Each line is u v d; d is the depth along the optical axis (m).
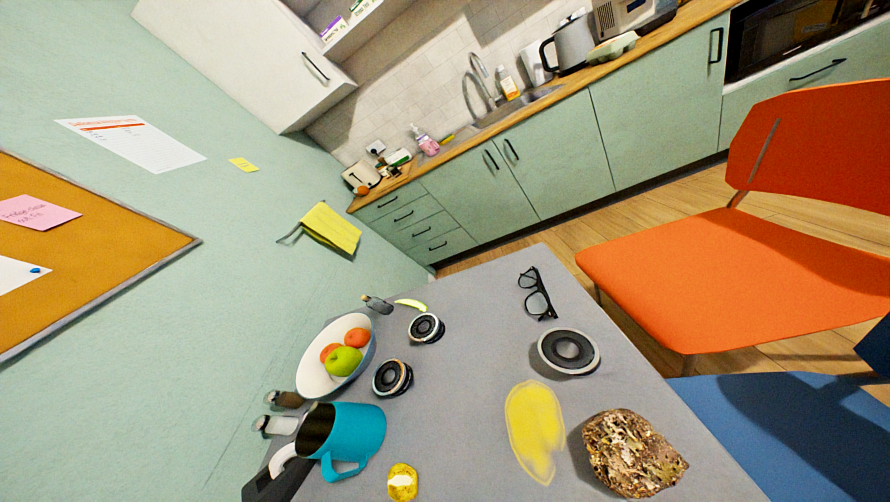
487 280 0.550
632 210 1.348
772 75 0.956
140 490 0.373
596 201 1.465
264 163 1.050
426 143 1.262
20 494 0.306
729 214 0.631
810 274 0.474
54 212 0.463
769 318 0.450
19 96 0.533
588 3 1.149
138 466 0.383
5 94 0.516
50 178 0.488
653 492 0.207
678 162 1.218
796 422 0.356
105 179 0.568
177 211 0.653
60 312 0.403
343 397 0.498
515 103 1.376
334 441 0.332
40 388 0.357
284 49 1.016
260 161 1.037
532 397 0.328
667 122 1.073
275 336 0.664
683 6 1.037
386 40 1.227
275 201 0.968
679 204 1.223
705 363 0.737
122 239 0.520
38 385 0.357
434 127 1.535
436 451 0.337
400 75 1.330
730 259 0.569
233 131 1.013
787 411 0.366
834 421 0.340
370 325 0.582
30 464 0.321
